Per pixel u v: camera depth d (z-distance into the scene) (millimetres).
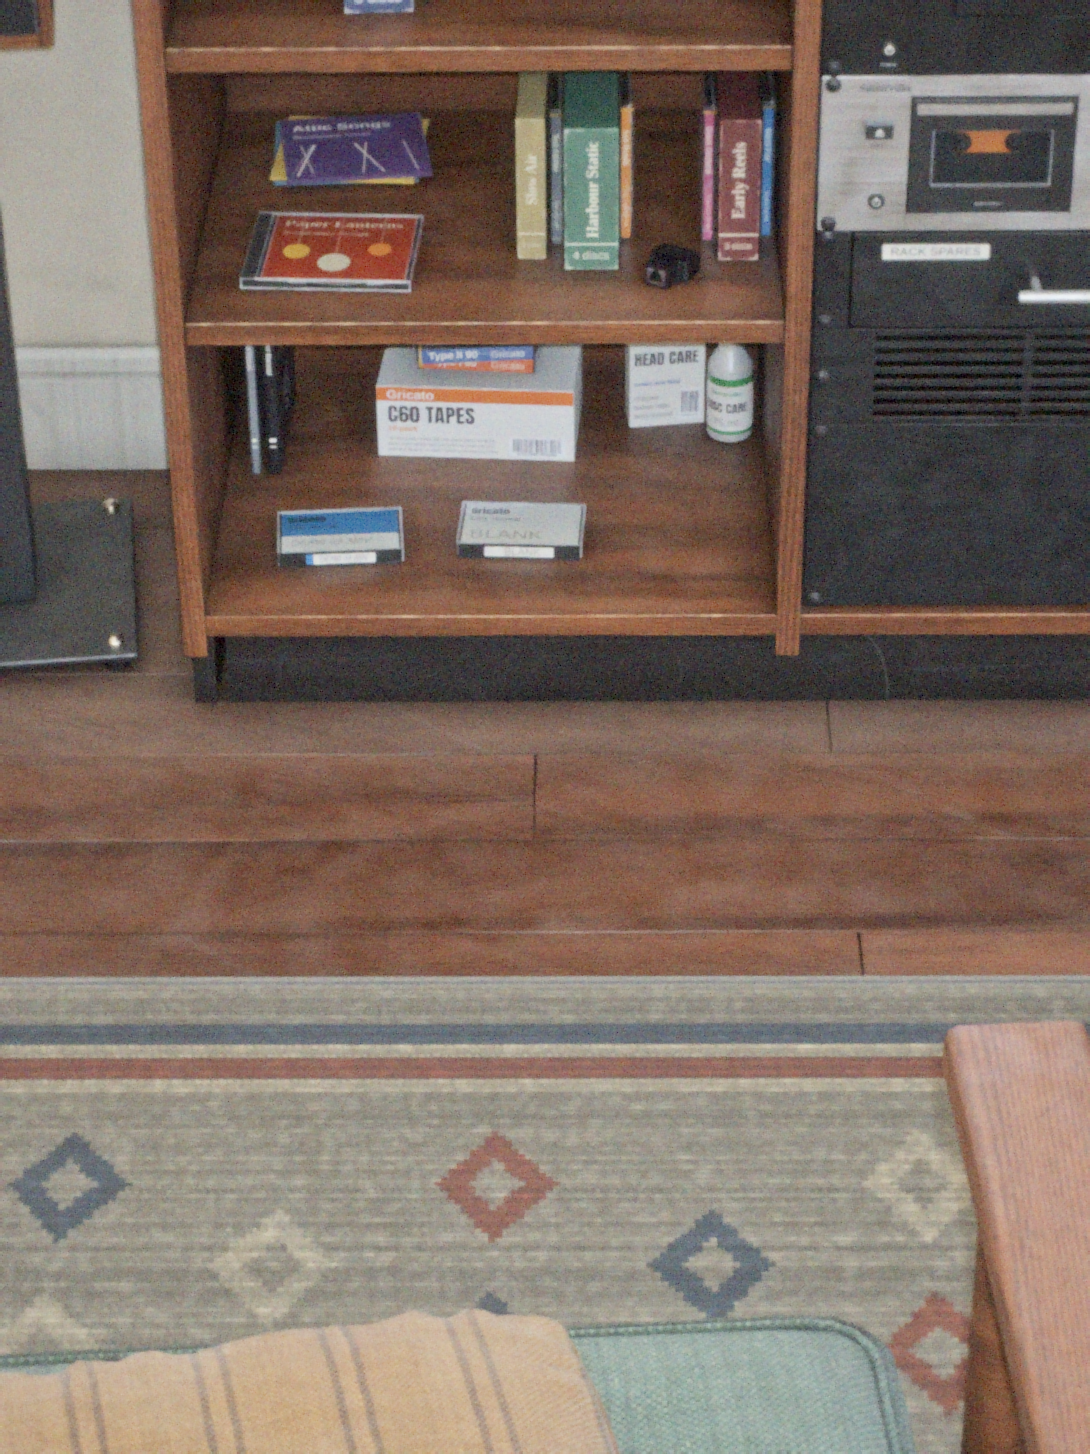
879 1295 2594
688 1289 2601
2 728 3210
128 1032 2848
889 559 3110
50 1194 2691
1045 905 2983
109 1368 1750
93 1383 1734
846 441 3046
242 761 3164
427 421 3339
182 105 2974
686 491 3303
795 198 2907
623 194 3075
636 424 3400
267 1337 1768
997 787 3122
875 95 2872
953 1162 2712
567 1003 2873
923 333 2989
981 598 3131
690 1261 2625
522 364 3334
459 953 2936
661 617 3130
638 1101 2773
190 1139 2741
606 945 2943
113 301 3500
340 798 3117
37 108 3388
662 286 3022
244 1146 2734
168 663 3295
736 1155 2720
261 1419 1710
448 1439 1691
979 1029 1876
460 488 3311
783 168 2997
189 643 3147
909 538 3098
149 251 3470
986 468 3060
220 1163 2718
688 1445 1868
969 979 2894
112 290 3493
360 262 3049
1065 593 3128
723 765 3153
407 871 3029
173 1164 2717
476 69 2853
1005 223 2933
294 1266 2624
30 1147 2735
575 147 2992
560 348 3378
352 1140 2738
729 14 2893
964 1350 2547
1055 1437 1653
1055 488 3070
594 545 3226
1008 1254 1747
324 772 3149
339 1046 2831
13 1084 2796
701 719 3213
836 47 2849
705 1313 2580
